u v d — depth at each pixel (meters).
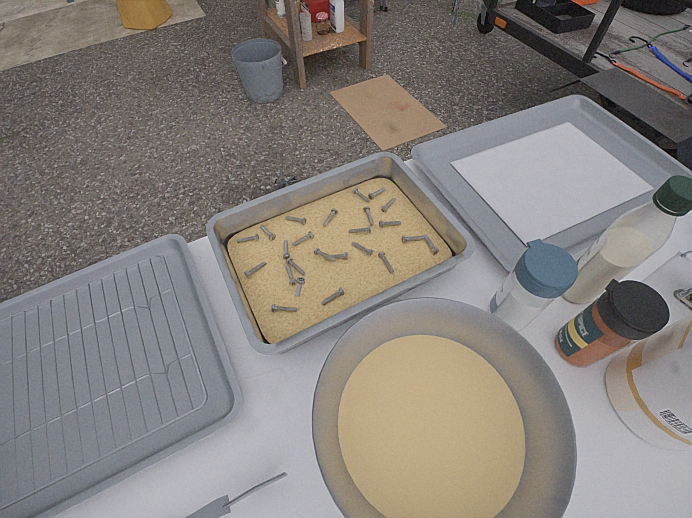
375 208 0.538
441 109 1.927
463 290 0.477
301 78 2.015
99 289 0.488
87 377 0.395
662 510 0.333
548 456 0.306
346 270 0.478
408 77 2.114
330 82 2.102
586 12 1.533
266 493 0.354
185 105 2.014
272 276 0.476
